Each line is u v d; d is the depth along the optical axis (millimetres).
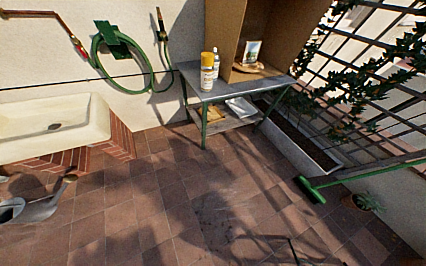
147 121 1380
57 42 653
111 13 642
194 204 1036
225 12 602
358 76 820
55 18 589
